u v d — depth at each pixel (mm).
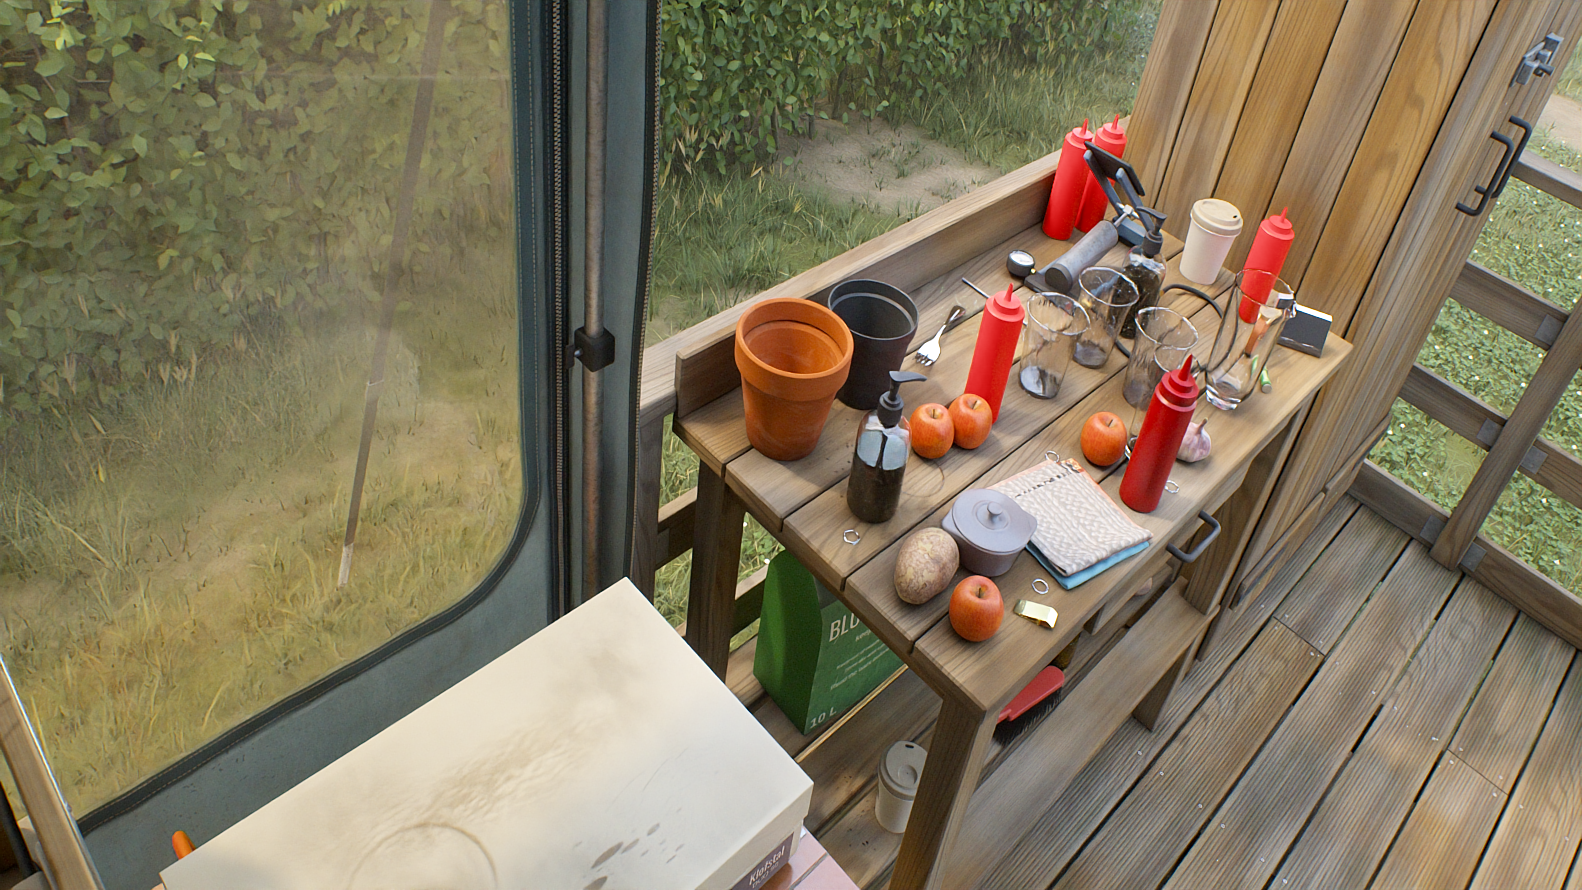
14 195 2684
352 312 3761
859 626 1740
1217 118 1970
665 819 1072
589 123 1122
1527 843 2258
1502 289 2553
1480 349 4629
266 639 2781
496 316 3904
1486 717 2493
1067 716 1913
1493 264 5188
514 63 1064
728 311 1584
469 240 4237
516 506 3239
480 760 1089
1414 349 2599
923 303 1745
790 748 1790
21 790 615
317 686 1274
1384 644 2614
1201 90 1975
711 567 1607
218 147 3055
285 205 3759
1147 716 2327
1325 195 1873
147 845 1197
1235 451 1585
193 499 3100
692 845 1056
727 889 1091
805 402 1360
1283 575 2740
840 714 1857
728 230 4503
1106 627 2075
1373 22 1729
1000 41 5858
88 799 2401
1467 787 2341
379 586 2942
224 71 3101
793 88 4818
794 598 1716
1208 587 2106
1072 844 2116
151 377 3393
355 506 2517
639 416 1295
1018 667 1244
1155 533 1436
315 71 3351
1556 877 2207
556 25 1074
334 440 3358
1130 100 6152
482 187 4410
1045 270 1846
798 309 1446
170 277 3097
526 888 1003
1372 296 1873
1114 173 1771
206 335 3252
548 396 1318
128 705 2590
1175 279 1911
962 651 1249
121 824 1158
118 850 1172
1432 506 2842
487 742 1104
